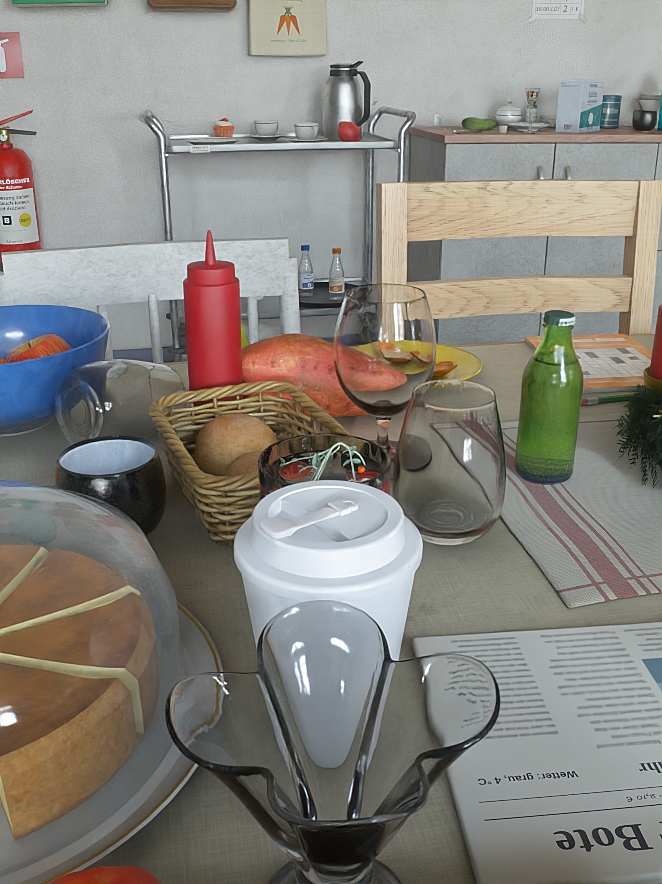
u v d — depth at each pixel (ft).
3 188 9.684
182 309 10.061
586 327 10.752
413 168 10.829
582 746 1.578
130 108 10.167
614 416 3.114
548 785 1.492
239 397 2.781
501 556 2.246
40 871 1.327
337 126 9.892
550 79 10.969
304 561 1.352
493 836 1.392
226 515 2.214
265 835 1.428
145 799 1.466
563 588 2.095
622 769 1.524
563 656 1.822
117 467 2.398
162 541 2.319
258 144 9.015
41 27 9.645
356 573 1.363
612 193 3.971
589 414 3.151
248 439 2.559
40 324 3.323
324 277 11.426
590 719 1.644
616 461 2.765
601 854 1.355
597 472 2.692
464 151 9.611
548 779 1.505
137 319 11.167
